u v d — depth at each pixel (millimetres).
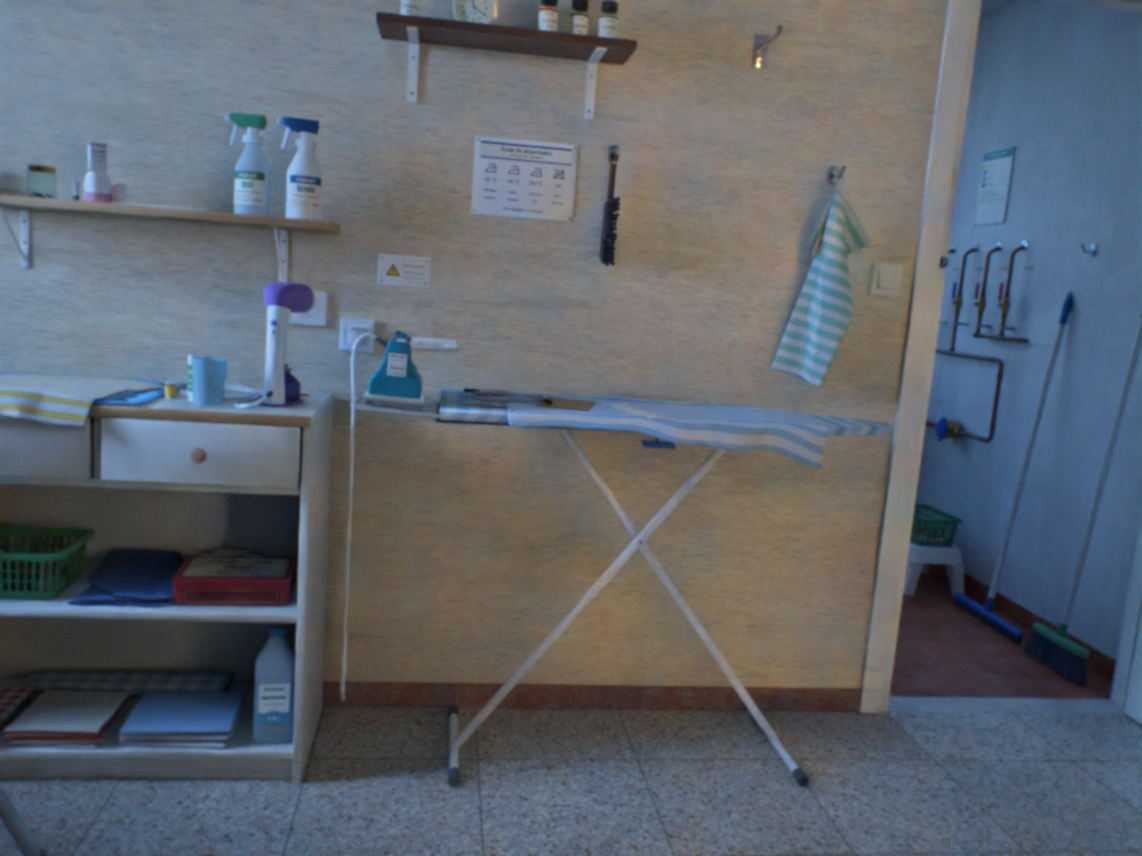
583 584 2546
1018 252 3731
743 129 2404
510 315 2404
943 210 2492
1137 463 3037
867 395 2563
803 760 2399
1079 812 2245
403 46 2267
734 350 2495
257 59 2229
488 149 2328
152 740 2087
